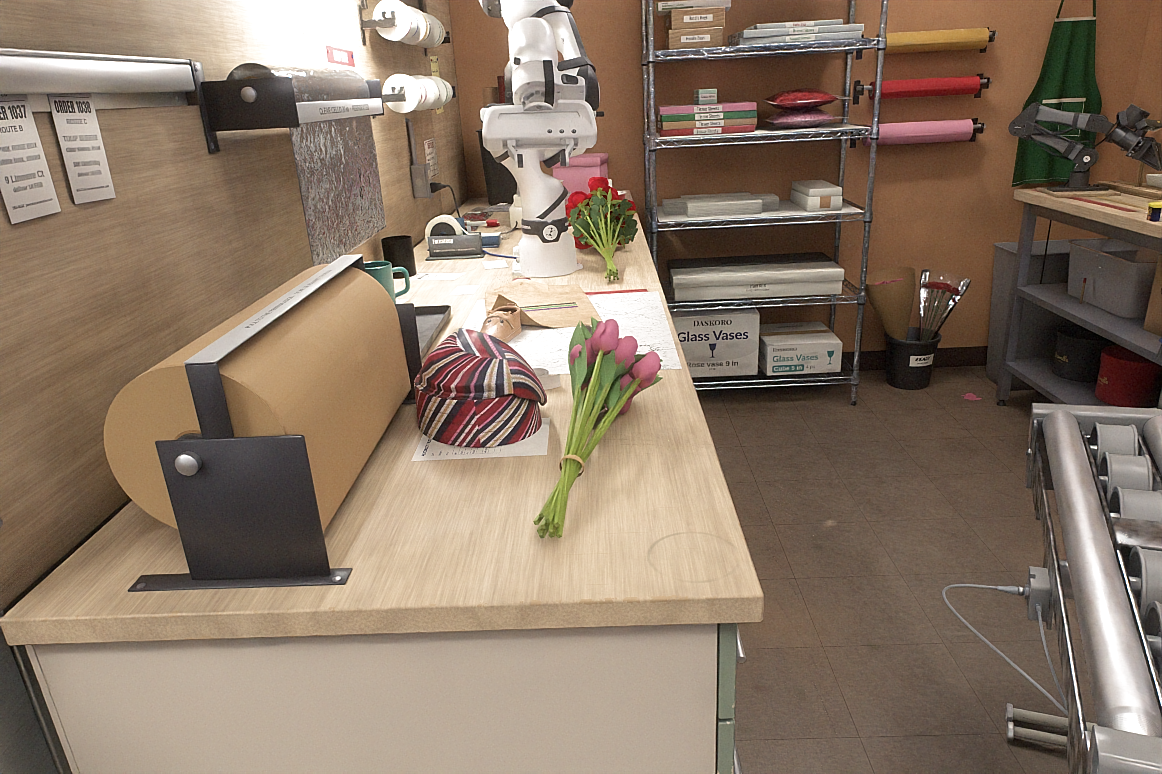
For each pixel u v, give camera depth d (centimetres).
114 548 87.7
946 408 342.8
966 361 388.6
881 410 344.5
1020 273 320.8
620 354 108.9
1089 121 286.7
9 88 78.7
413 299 188.0
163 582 80.3
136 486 78.3
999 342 358.2
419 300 186.8
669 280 368.1
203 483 76.2
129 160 101.7
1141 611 103.8
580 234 223.1
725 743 83.0
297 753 84.3
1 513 78.0
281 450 74.8
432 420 109.3
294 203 156.1
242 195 133.5
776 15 335.2
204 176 120.9
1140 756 72.7
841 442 316.7
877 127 308.9
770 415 345.7
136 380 74.2
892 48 329.4
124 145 100.8
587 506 91.0
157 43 109.4
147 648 79.7
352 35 198.3
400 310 119.8
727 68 343.0
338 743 83.7
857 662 198.3
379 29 208.7
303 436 74.3
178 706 82.3
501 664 79.6
